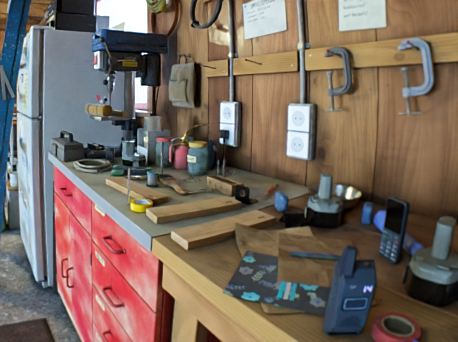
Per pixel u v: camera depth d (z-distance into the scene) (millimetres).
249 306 388
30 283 1827
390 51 685
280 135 1066
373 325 280
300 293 395
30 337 1321
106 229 950
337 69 859
